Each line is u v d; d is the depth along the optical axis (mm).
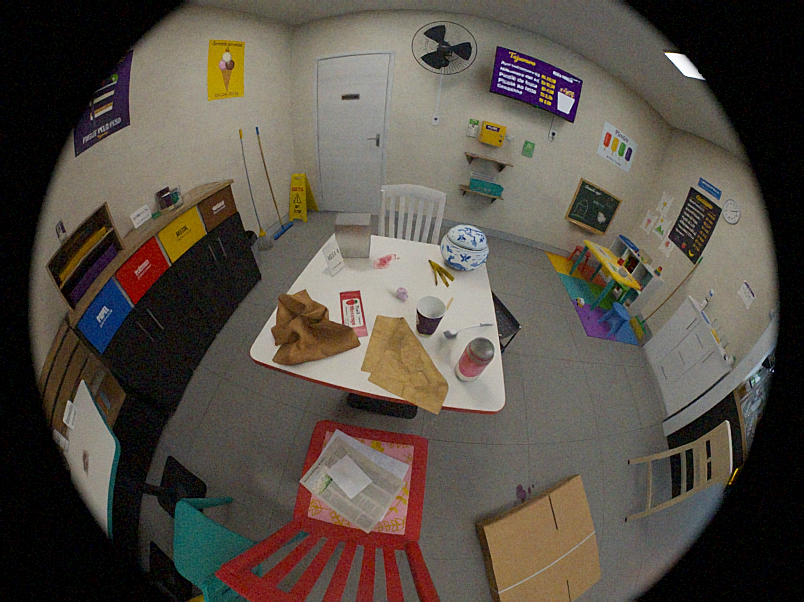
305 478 532
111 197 383
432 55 1147
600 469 816
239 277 1451
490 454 980
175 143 720
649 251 1697
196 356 1069
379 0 664
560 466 889
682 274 1143
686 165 714
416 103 1712
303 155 2253
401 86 1583
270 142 1749
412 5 756
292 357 484
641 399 1136
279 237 2288
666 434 807
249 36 606
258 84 1142
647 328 1684
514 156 1931
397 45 1214
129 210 568
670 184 1104
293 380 1187
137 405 546
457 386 507
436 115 1773
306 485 516
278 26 753
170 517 346
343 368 514
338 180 2487
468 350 452
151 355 690
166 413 804
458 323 647
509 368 1375
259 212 2003
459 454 983
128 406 475
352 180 2472
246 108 1199
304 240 2258
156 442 636
